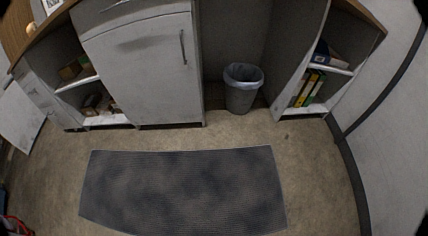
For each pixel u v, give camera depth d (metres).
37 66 0.328
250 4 0.684
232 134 0.896
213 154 0.806
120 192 0.635
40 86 0.401
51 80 0.475
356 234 0.341
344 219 0.449
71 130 0.913
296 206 0.584
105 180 0.669
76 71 0.560
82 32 0.301
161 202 0.625
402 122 0.228
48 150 0.743
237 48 0.980
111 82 0.533
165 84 0.591
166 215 0.583
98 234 0.441
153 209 0.597
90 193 0.595
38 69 0.342
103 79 0.509
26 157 0.612
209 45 0.952
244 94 0.802
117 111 0.860
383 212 0.229
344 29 0.522
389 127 0.324
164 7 0.321
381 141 0.381
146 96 0.638
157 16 0.350
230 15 0.758
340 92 0.723
